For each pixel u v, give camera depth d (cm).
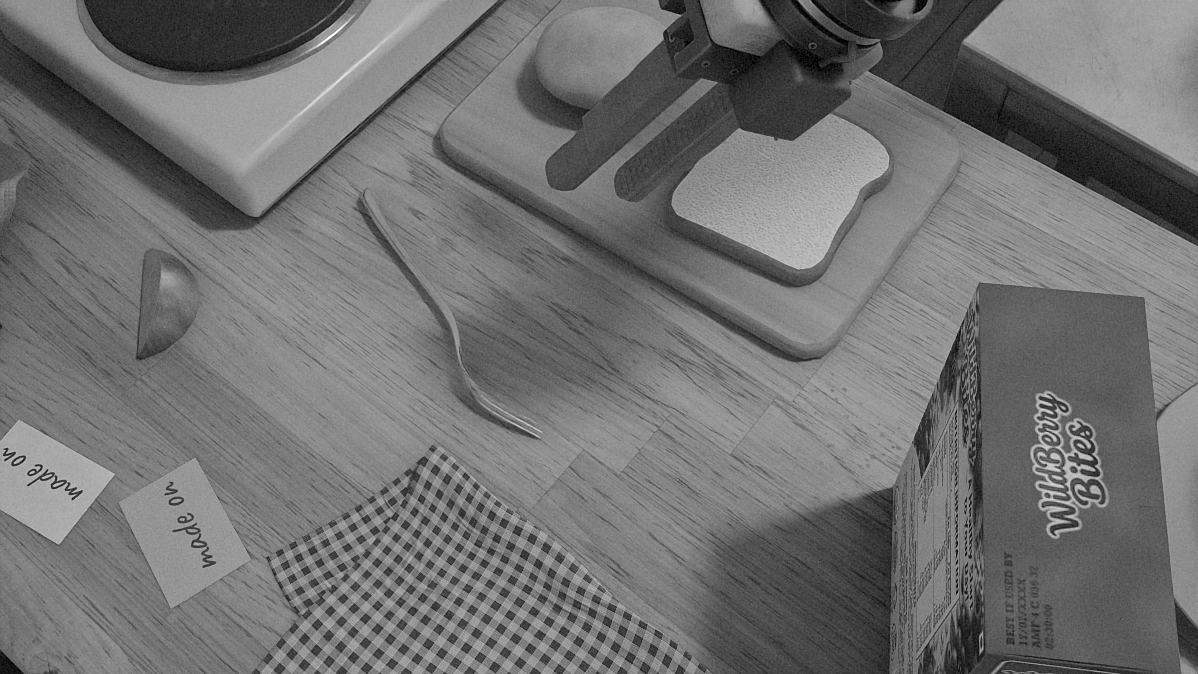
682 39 47.2
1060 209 70.1
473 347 67.3
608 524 61.7
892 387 64.8
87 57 72.1
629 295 68.5
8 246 72.2
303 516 62.7
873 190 69.0
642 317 67.7
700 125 53.3
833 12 42.8
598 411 64.9
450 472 61.9
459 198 72.5
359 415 65.5
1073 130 73.7
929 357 65.6
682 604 59.4
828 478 62.4
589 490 62.6
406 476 63.4
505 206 72.0
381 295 69.3
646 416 64.6
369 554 61.2
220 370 67.3
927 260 68.7
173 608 60.5
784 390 65.0
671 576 60.1
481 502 61.1
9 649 59.8
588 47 70.3
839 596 59.2
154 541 62.3
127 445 65.2
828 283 66.6
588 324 67.7
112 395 66.8
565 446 64.0
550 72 71.0
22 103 77.9
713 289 66.8
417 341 67.6
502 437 64.4
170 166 74.8
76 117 77.1
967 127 73.4
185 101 70.0
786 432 63.8
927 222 70.0
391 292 69.3
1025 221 69.8
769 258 66.1
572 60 70.3
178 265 69.0
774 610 59.0
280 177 70.4
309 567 61.1
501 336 67.5
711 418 64.4
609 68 69.8
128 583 61.3
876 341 66.3
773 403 64.7
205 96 70.1
